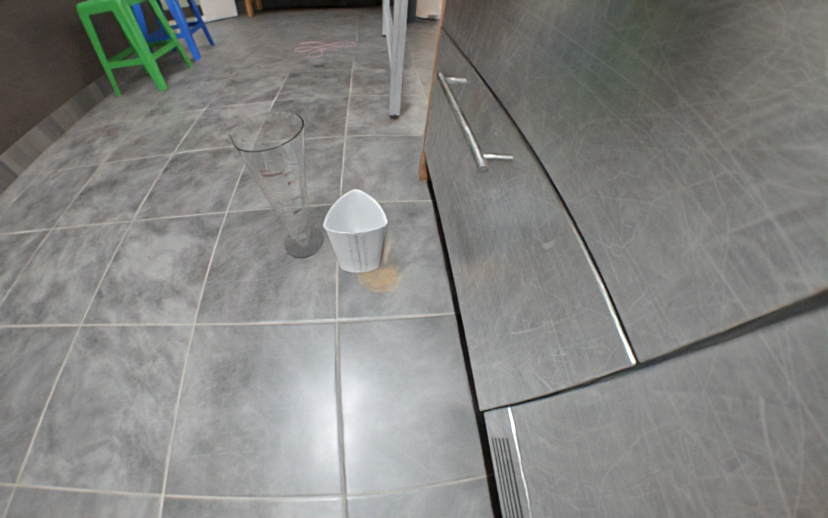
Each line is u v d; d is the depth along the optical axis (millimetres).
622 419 146
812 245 62
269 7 2309
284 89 1184
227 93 1157
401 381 542
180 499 368
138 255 632
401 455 462
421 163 811
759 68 70
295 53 1483
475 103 369
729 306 90
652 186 126
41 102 830
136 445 401
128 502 348
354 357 560
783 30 60
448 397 530
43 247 608
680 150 108
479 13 312
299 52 1495
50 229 646
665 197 119
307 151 913
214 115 1038
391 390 530
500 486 322
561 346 216
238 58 1437
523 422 274
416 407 515
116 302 552
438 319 624
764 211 76
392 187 840
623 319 151
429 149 690
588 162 175
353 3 2425
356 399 513
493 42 288
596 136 163
